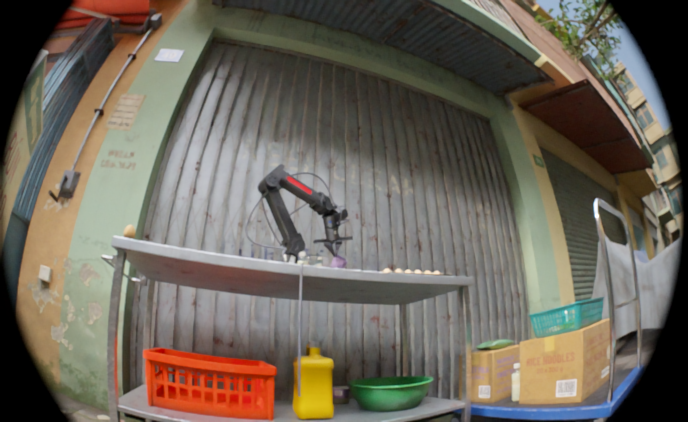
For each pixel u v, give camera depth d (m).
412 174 2.253
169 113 1.605
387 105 2.501
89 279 1.107
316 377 0.963
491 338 1.964
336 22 2.407
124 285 1.184
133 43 1.685
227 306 1.481
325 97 2.280
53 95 1.057
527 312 2.208
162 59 1.719
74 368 0.888
